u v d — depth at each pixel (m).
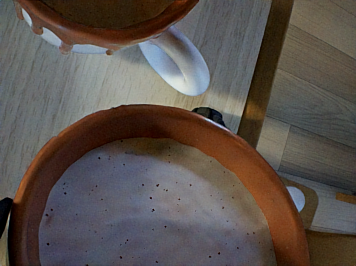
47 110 0.217
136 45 0.233
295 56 1.178
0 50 0.203
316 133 1.239
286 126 1.189
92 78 0.225
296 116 1.200
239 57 0.260
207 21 0.249
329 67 1.237
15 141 0.211
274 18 0.268
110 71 0.228
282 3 0.270
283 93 1.173
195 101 0.251
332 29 1.229
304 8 1.177
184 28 0.243
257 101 0.269
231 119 0.262
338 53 1.248
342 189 1.314
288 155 1.203
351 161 1.317
